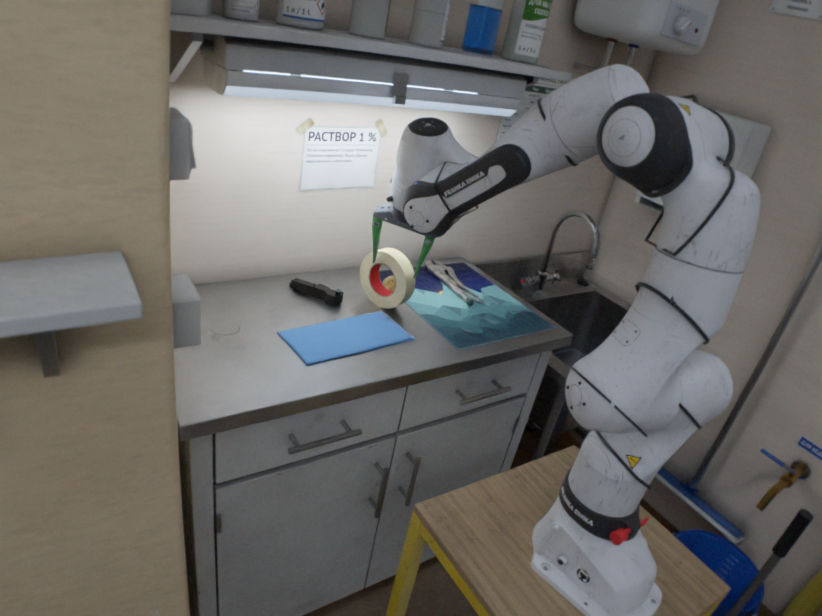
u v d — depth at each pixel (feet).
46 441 1.954
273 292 4.203
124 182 1.687
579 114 2.372
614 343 2.313
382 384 3.490
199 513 3.307
